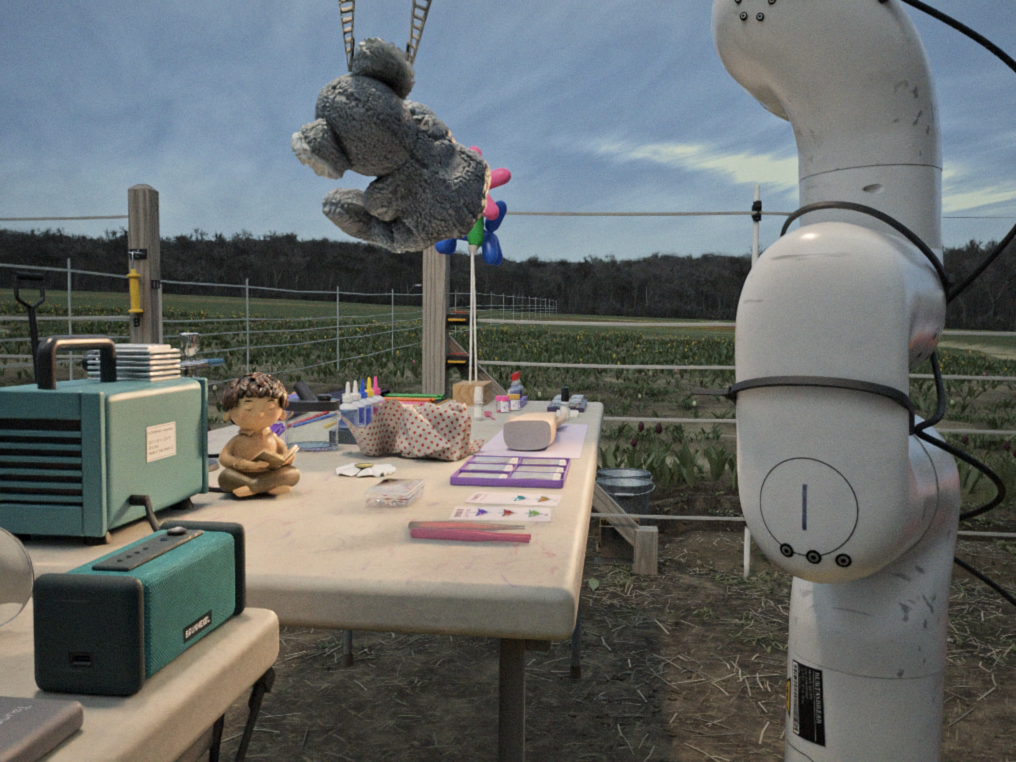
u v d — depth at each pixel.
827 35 0.528
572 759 2.008
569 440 1.672
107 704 0.503
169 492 0.967
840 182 0.548
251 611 0.668
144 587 0.523
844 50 0.527
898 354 0.473
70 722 0.459
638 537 3.508
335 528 0.942
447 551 0.851
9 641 0.601
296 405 1.473
